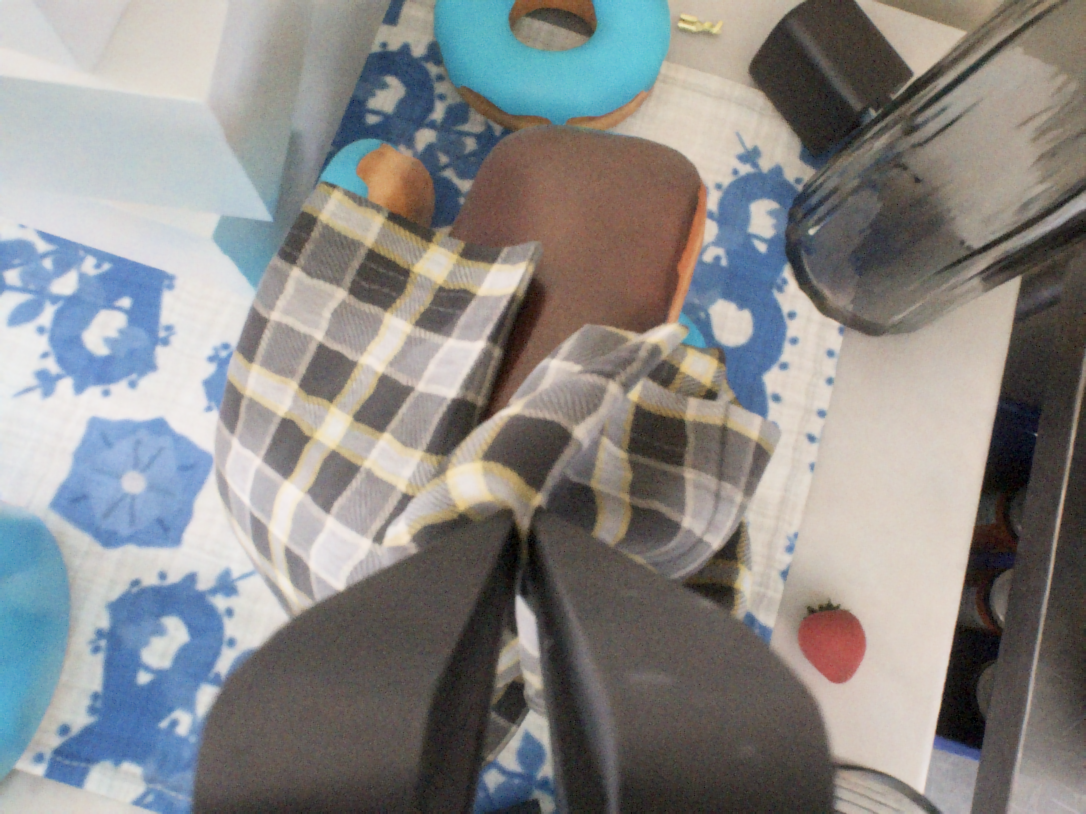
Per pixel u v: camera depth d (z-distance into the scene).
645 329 0.206
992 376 0.339
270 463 0.213
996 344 0.343
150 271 0.317
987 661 0.836
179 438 0.305
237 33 0.199
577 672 0.088
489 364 0.189
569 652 0.094
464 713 0.110
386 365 0.205
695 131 0.350
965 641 0.937
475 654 0.097
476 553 0.112
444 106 0.342
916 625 0.315
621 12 0.319
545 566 0.117
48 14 0.165
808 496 0.322
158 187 0.237
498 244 0.216
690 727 0.069
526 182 0.227
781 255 0.341
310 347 0.214
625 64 0.313
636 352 0.155
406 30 0.348
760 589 0.311
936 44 0.371
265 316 0.214
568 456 0.139
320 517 0.193
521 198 0.224
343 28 0.307
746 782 0.068
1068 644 0.471
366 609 0.089
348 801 0.067
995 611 0.838
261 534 0.217
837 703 0.307
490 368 0.189
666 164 0.229
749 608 0.309
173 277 0.318
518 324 0.203
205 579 0.295
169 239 0.274
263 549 0.220
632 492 0.167
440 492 0.143
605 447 0.172
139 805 0.279
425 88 0.343
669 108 0.351
